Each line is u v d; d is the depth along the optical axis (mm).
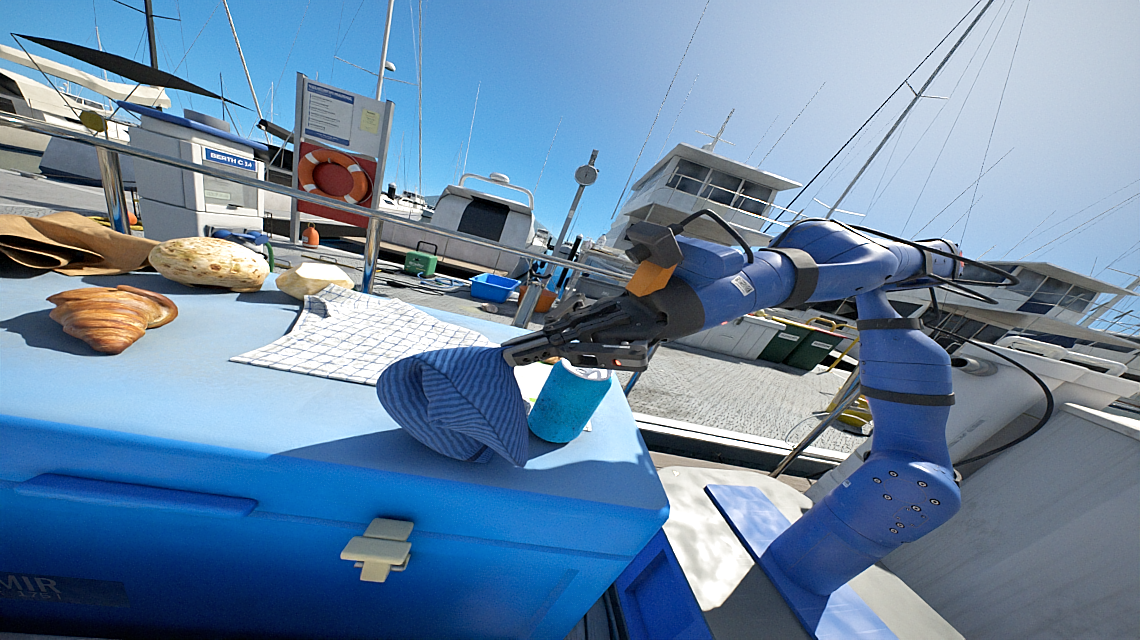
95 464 214
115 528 253
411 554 282
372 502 241
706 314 225
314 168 2688
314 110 2508
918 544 779
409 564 289
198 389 262
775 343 3235
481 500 244
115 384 245
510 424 219
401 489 235
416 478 237
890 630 432
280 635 339
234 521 245
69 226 407
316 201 655
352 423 270
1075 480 575
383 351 398
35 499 227
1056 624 512
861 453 951
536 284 896
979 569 609
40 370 239
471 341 483
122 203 653
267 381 295
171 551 268
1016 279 270
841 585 446
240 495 232
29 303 316
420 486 237
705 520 553
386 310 540
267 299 478
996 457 763
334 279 499
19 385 222
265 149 1214
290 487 230
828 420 984
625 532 269
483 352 223
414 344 438
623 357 197
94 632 323
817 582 450
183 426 225
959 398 793
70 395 225
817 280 238
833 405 2071
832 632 408
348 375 331
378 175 2718
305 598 308
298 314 454
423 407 230
